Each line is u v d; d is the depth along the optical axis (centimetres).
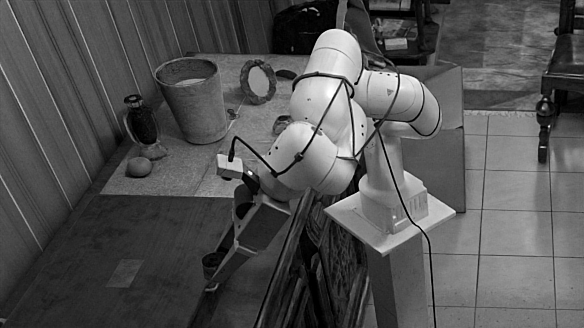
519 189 327.1
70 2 164.0
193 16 227.3
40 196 155.2
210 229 150.1
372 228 162.7
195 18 228.8
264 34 292.9
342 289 234.9
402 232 162.0
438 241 300.0
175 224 151.0
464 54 417.6
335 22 266.4
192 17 226.6
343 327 235.7
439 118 143.7
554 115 356.9
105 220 151.4
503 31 440.1
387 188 158.5
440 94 309.2
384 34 395.3
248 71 193.2
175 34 215.5
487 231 305.4
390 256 168.5
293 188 111.3
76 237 147.3
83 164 170.6
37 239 154.6
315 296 196.1
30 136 151.5
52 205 159.4
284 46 287.5
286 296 172.7
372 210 160.1
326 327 204.7
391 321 186.5
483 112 372.7
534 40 432.4
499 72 403.3
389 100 126.2
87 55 171.1
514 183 330.2
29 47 150.4
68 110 164.3
